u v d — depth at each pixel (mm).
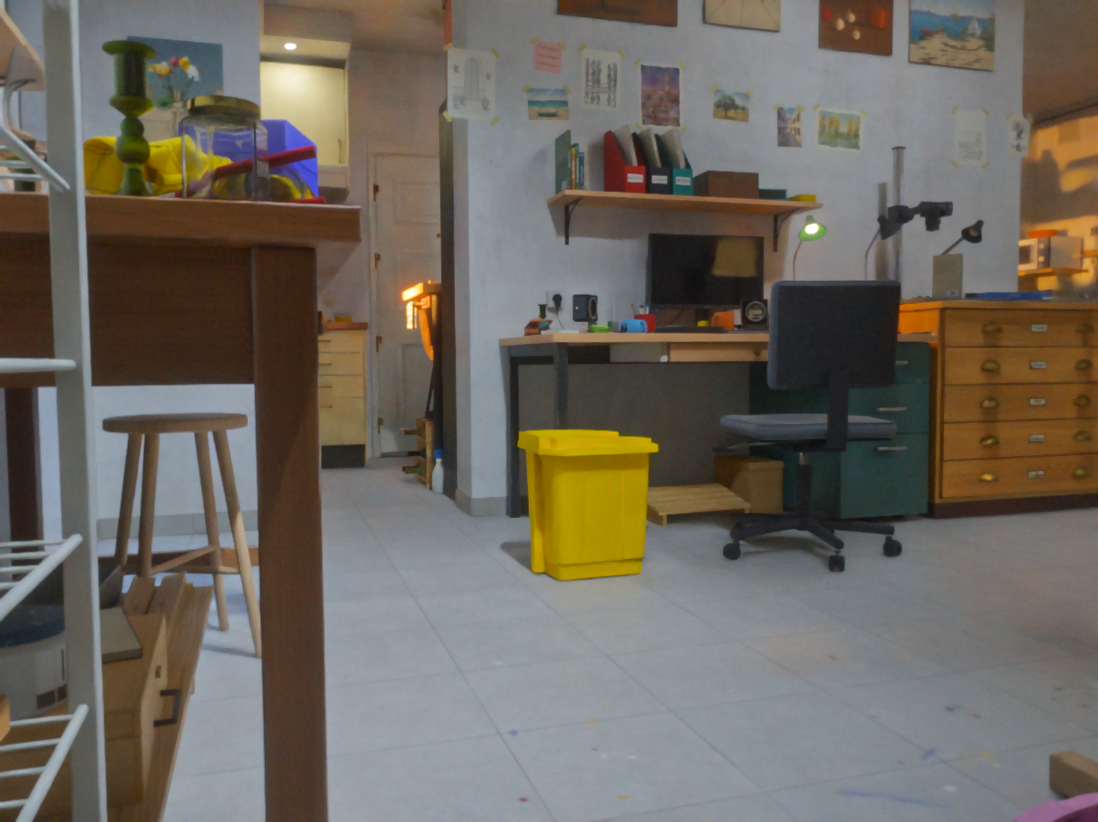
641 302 3935
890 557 2932
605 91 3835
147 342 823
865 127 4230
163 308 826
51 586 1655
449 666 1917
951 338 3548
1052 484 3739
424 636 2128
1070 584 2566
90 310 808
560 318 3828
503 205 3728
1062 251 7160
